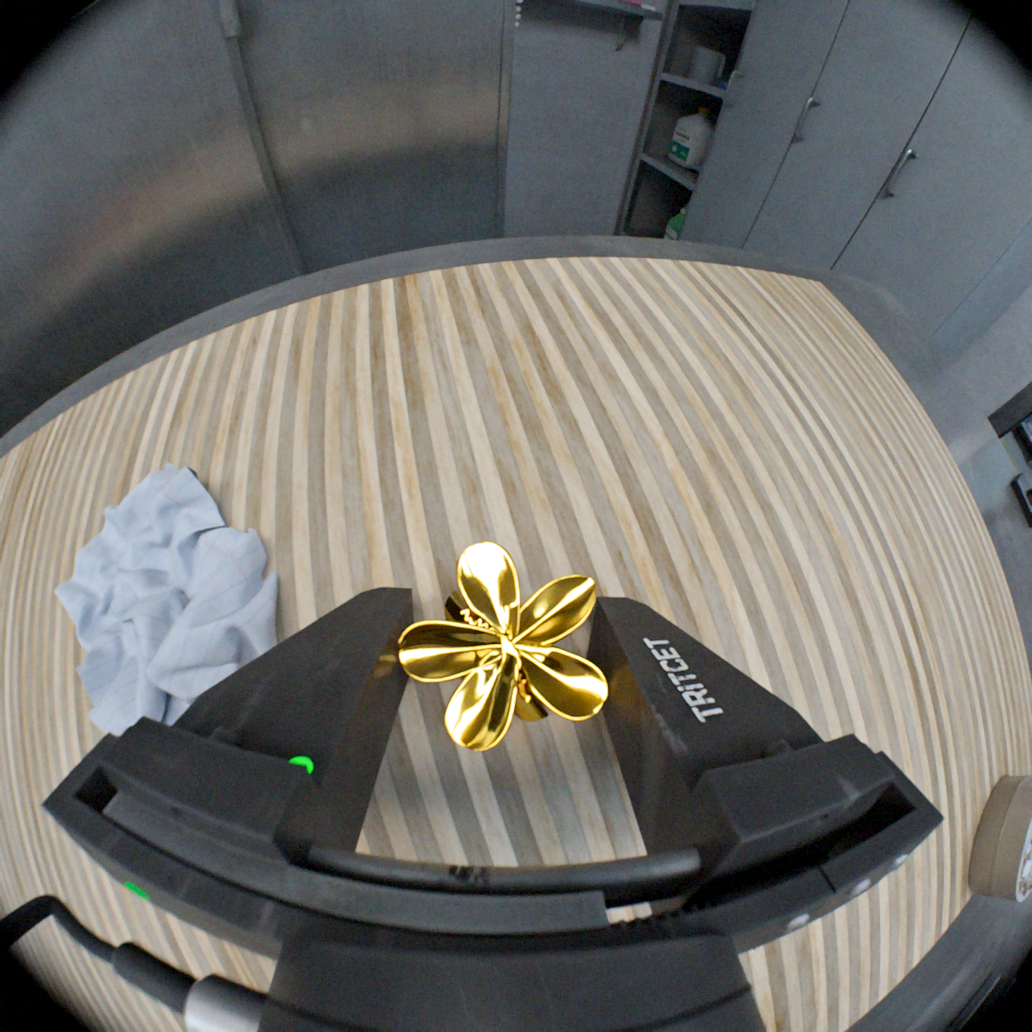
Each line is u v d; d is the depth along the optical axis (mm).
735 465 163
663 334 198
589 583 105
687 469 159
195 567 122
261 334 182
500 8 146
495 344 182
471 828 98
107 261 185
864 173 404
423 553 136
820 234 600
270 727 51
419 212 347
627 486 153
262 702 56
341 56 154
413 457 152
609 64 741
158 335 186
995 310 381
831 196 515
